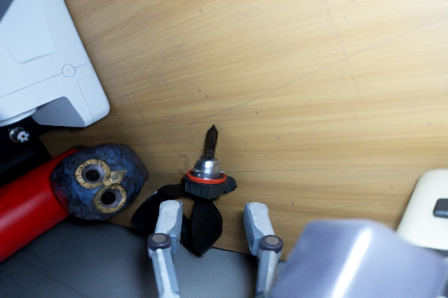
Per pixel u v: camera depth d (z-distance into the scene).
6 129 0.372
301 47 0.188
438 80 0.155
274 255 0.173
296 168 0.239
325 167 0.224
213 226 0.306
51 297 0.400
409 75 0.162
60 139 0.443
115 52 0.281
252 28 0.198
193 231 0.288
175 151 0.309
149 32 0.247
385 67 0.167
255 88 0.221
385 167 0.198
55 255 0.503
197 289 0.336
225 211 0.316
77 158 0.310
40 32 0.270
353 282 0.057
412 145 0.181
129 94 0.301
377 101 0.180
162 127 0.300
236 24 0.203
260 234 0.192
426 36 0.148
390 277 0.058
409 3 0.145
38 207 0.339
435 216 0.135
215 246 0.364
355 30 0.166
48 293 0.410
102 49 0.289
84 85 0.300
